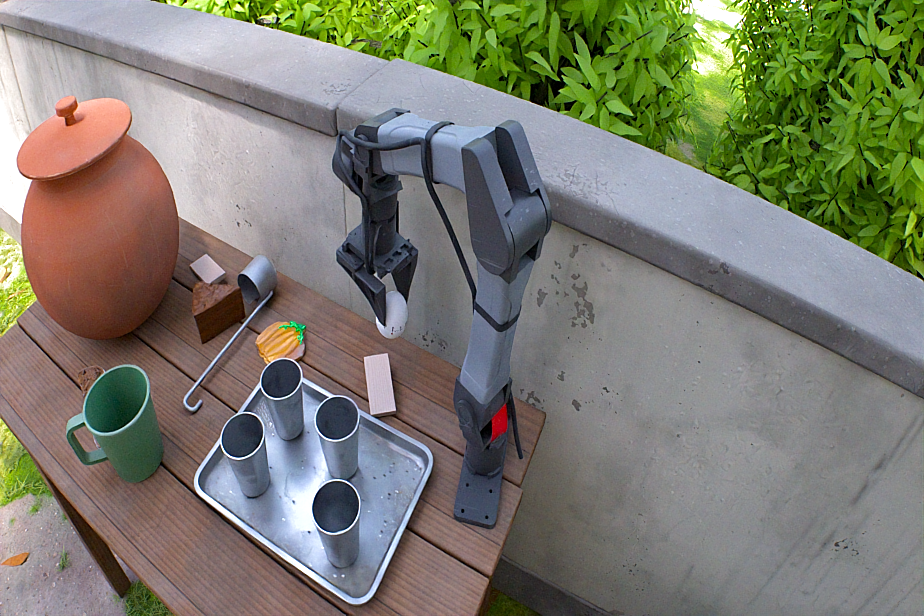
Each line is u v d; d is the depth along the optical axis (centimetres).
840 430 83.1
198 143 126.5
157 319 106.9
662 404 99.0
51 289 84.3
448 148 67.4
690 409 96.5
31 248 82.7
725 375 89.7
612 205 85.0
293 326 107.5
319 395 97.1
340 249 91.4
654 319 91.5
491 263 66.5
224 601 74.0
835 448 85.1
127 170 89.8
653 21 195.3
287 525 82.6
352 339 108.2
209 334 104.0
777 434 89.8
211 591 74.7
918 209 188.2
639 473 110.0
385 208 84.6
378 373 100.6
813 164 236.5
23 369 94.8
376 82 105.5
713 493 103.2
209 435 91.3
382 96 101.8
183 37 120.6
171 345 103.0
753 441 93.0
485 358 78.1
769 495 96.7
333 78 107.9
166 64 115.6
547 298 100.1
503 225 63.1
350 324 110.7
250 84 106.7
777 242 83.7
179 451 88.6
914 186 186.1
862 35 193.3
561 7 201.1
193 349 102.9
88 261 84.4
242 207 129.7
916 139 185.3
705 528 108.6
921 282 81.7
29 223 82.5
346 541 74.5
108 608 140.3
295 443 92.1
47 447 85.1
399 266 91.0
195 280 115.0
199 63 111.5
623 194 87.3
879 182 214.0
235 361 102.1
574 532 129.0
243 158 121.1
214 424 92.8
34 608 135.3
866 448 82.0
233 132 118.6
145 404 79.0
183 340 104.1
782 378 84.5
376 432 94.4
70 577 143.6
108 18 130.5
